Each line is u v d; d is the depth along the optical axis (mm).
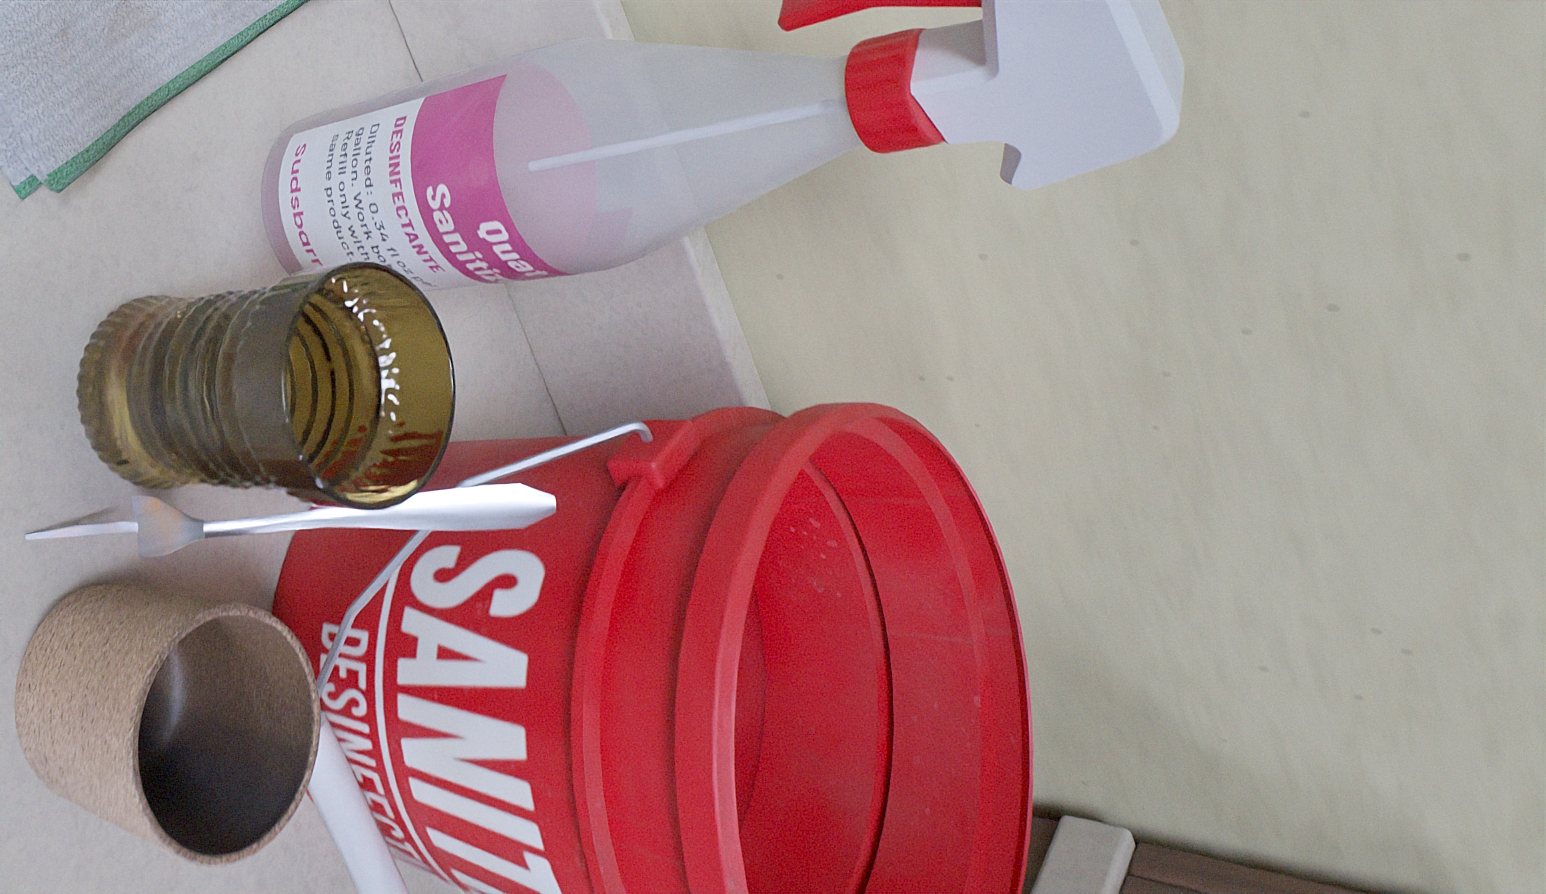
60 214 457
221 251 501
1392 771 442
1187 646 474
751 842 470
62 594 442
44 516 441
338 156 475
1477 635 405
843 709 472
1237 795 486
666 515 373
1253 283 405
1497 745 415
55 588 441
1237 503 438
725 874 318
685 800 326
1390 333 385
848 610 472
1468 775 425
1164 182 410
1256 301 407
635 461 384
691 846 325
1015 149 332
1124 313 436
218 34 497
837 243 500
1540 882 424
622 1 519
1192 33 386
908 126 333
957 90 321
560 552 393
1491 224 357
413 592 433
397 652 430
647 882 347
